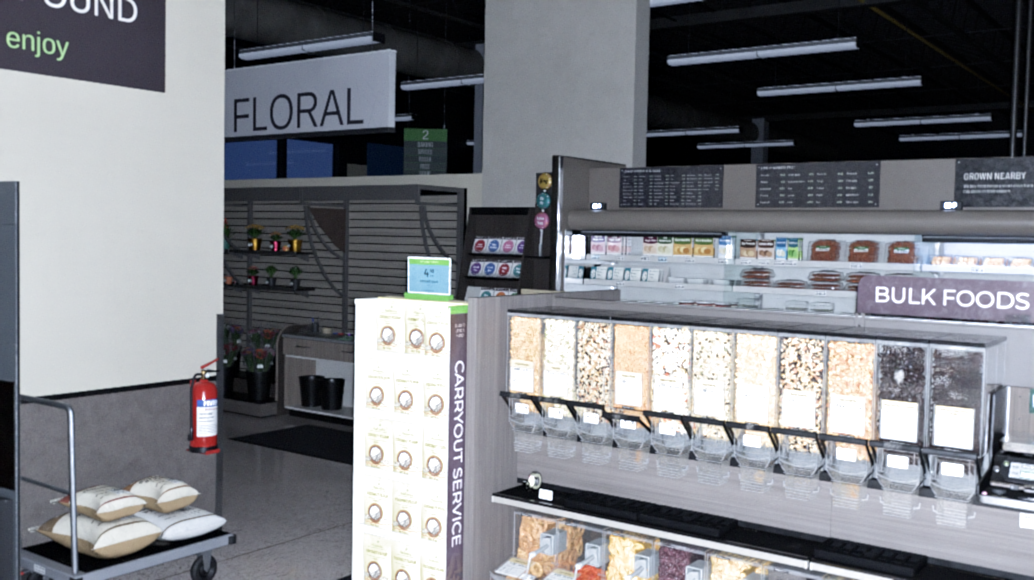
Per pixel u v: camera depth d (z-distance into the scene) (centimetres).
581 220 735.4
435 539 378.6
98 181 513.8
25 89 481.3
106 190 517.6
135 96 528.5
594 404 357.5
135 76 525.3
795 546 322.3
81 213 507.1
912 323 329.7
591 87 827.5
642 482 364.8
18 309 423.1
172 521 493.3
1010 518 293.7
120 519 472.4
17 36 474.7
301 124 856.4
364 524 398.4
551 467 388.0
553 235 735.5
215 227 572.9
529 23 862.0
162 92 539.4
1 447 430.8
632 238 790.1
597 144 825.6
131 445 535.5
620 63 811.0
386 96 798.4
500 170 884.1
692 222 683.8
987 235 581.7
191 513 505.7
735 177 694.3
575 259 753.2
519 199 873.0
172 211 549.7
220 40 570.0
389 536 391.2
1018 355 311.5
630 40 805.2
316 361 1008.4
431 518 379.7
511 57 874.0
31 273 487.7
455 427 373.5
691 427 341.2
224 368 1005.5
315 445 844.3
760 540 328.0
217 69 569.2
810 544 324.8
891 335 305.4
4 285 426.4
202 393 552.7
